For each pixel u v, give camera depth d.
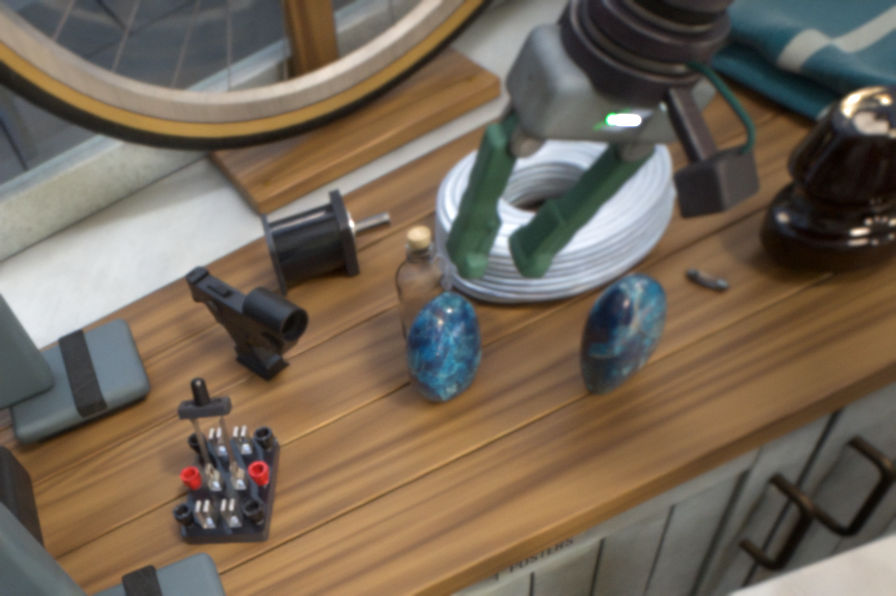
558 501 0.540
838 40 0.661
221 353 0.712
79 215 0.884
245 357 0.688
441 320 0.544
